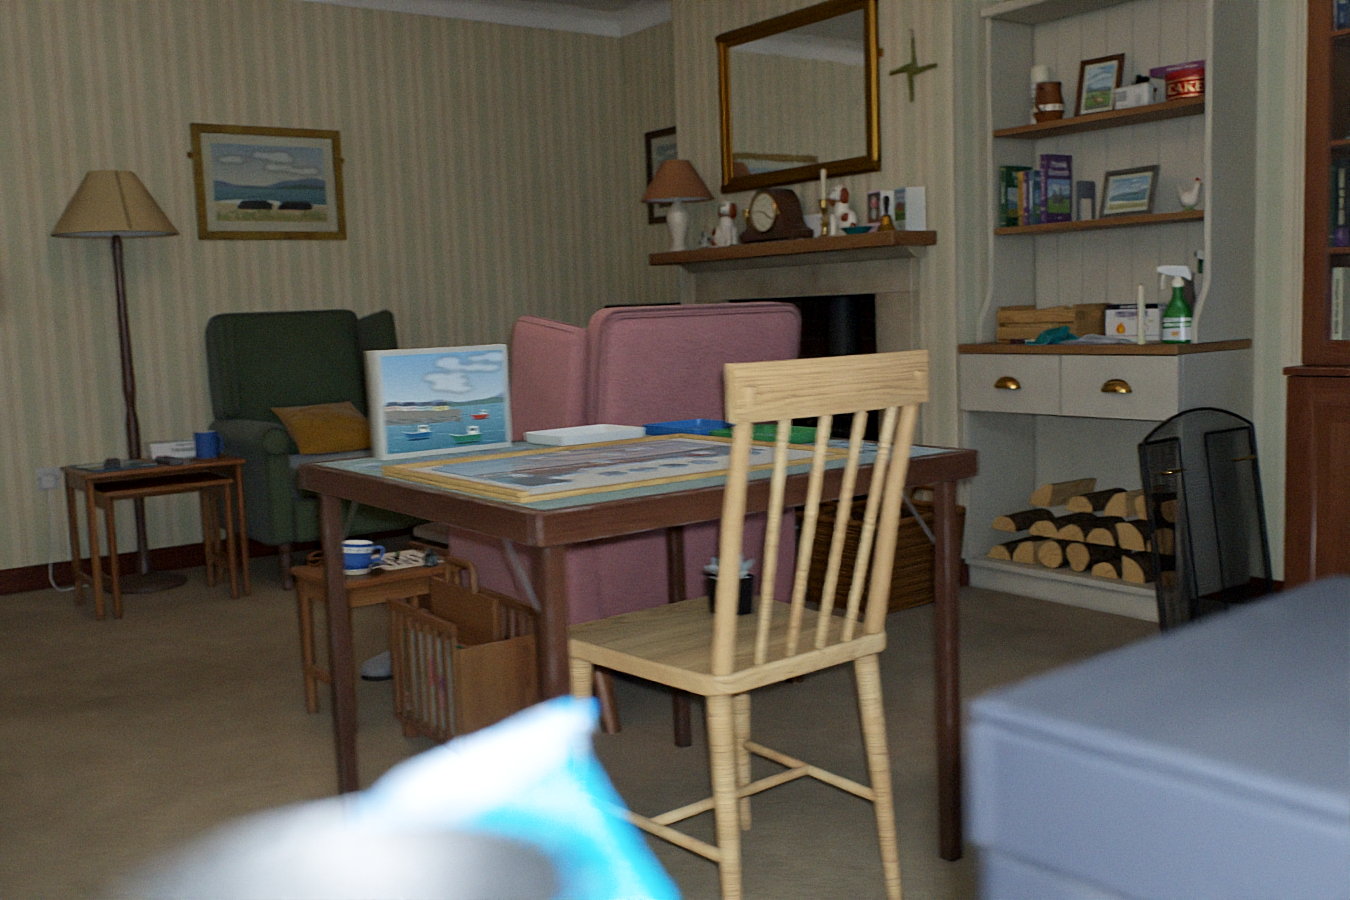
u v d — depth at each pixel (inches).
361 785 105.87
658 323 113.93
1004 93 166.79
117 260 185.14
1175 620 146.08
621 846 14.84
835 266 180.49
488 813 7.27
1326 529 131.52
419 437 93.28
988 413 169.14
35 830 98.95
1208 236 143.08
